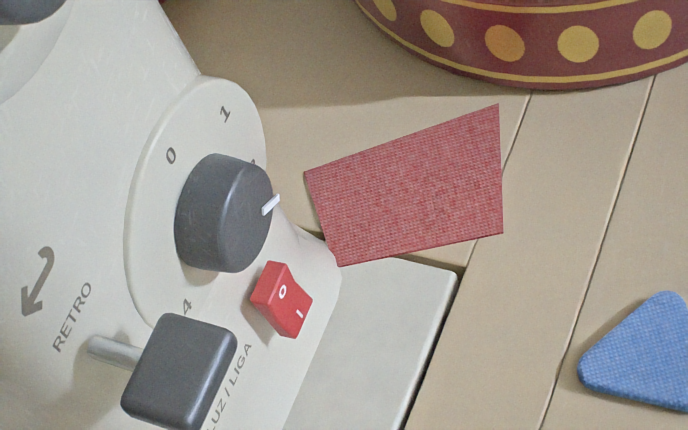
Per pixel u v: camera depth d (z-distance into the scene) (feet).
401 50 1.422
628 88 1.321
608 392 1.136
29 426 1.030
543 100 1.339
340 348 1.240
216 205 0.965
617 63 1.284
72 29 0.821
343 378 1.222
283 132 1.399
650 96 1.310
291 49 1.462
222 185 0.970
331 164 1.356
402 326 1.236
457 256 1.263
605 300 1.198
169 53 0.941
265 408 1.186
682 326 1.146
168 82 0.941
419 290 1.253
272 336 1.188
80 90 0.842
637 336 1.151
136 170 0.922
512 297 1.224
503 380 1.180
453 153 1.326
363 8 1.426
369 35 1.445
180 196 0.975
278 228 1.165
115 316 0.936
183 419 0.855
